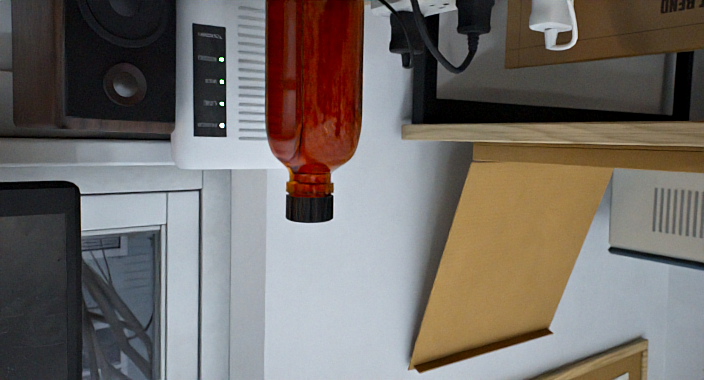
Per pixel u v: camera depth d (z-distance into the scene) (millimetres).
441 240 894
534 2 443
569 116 1008
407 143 837
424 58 778
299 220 367
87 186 675
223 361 795
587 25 694
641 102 1224
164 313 750
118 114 418
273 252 715
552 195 874
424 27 471
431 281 887
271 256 714
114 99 413
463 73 896
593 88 1113
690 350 1322
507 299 928
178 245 751
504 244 858
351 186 781
